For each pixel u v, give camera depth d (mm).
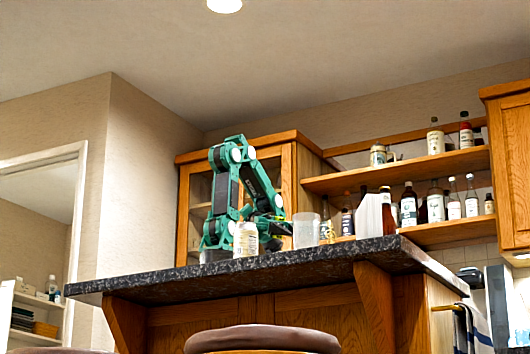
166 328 2518
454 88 4552
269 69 4534
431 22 4100
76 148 4484
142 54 4390
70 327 4120
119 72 4568
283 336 1694
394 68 4520
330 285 2305
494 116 4038
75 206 4355
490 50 4344
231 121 5131
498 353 3382
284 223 2581
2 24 4125
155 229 4657
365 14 4036
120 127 4538
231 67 4515
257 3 3951
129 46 4316
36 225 6643
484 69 4503
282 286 2338
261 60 4445
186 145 5076
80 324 4113
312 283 2307
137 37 4234
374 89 4743
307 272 2203
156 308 2554
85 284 2430
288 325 2330
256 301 2402
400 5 3964
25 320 6137
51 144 4596
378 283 2130
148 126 4766
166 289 2372
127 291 2394
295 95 4813
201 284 2320
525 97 3994
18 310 6110
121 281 2371
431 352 2138
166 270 2310
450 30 4166
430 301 2198
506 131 3994
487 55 4391
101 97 4528
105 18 4074
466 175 4171
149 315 2558
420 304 2168
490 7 3978
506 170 3927
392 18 4067
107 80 4546
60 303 6555
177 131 5017
